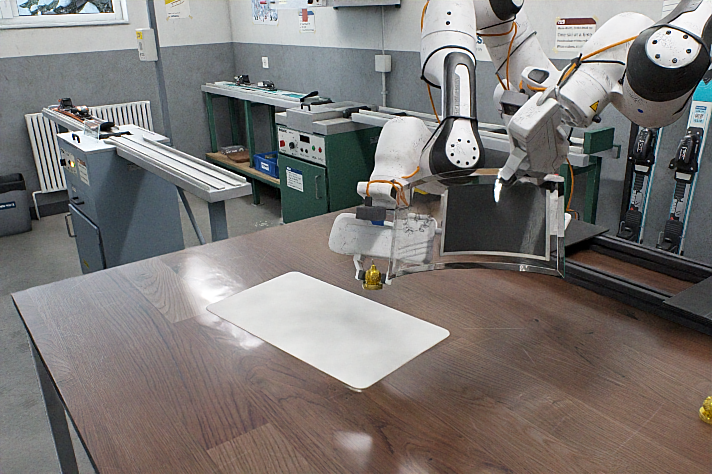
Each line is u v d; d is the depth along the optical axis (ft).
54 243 14.660
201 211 16.605
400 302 4.502
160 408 3.398
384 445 3.050
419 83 12.451
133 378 3.686
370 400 3.400
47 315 4.501
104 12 16.638
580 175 9.967
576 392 3.404
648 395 3.356
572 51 9.553
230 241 5.809
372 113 12.130
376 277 3.775
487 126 10.536
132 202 10.487
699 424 3.117
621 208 8.870
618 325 4.080
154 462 2.991
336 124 12.317
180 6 17.313
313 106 13.406
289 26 15.778
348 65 14.185
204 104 18.477
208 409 3.374
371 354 3.838
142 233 10.733
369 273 3.780
